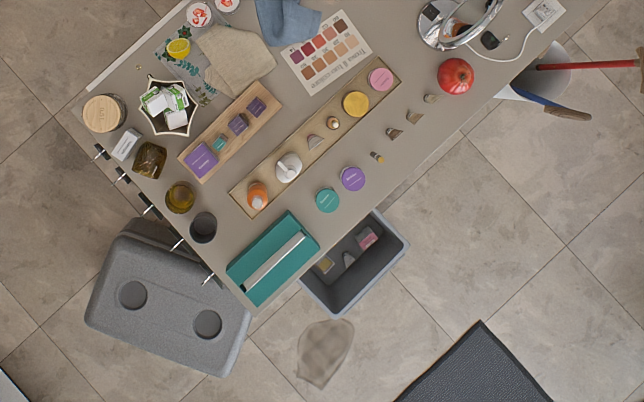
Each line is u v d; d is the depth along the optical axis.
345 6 1.811
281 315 2.646
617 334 2.639
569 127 2.685
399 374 2.632
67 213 2.670
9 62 2.704
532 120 2.687
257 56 1.791
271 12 1.807
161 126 1.746
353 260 2.533
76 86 2.698
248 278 1.728
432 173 2.676
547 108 1.885
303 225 1.778
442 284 2.651
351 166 1.763
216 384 2.631
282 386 2.630
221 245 1.775
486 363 2.629
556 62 2.297
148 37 1.851
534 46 1.804
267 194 1.780
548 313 2.644
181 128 1.741
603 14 2.710
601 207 2.667
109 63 2.703
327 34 1.804
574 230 2.662
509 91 2.246
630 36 2.705
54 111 2.693
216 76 1.796
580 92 2.693
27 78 2.700
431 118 1.793
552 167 2.676
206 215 1.721
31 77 2.700
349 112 1.737
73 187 2.675
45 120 2.691
